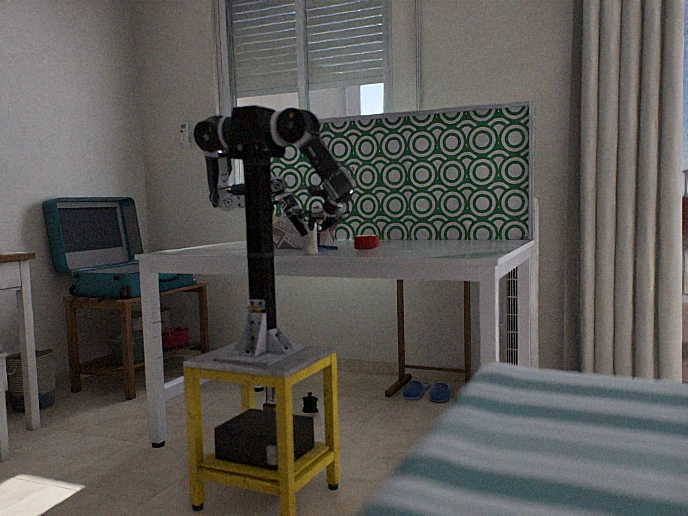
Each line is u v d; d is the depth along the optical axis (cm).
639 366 273.2
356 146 289.8
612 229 271.6
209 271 228.5
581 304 280.5
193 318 388.1
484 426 97.6
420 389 299.1
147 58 381.9
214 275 378.4
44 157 326.3
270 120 184.4
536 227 269.3
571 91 282.0
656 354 285.7
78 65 345.5
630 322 273.5
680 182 262.3
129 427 270.9
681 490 76.4
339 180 178.3
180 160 379.9
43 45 325.5
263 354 193.1
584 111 270.0
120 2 373.1
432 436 92.5
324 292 349.1
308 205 302.8
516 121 260.1
